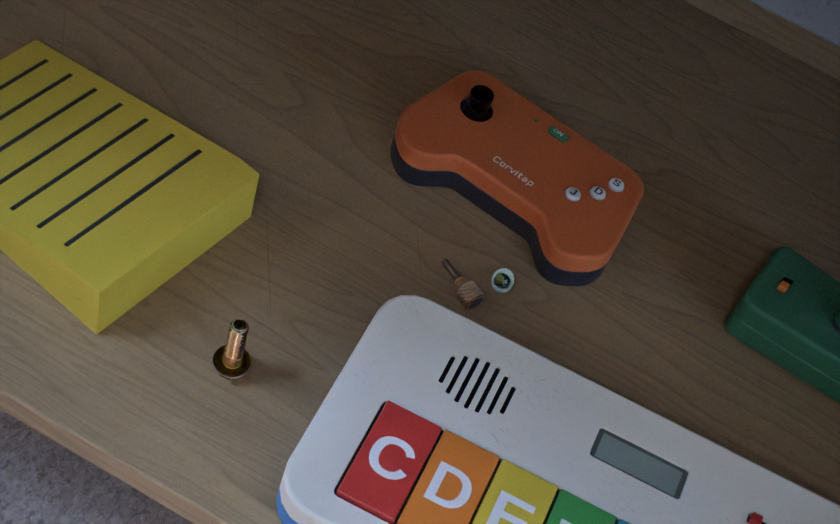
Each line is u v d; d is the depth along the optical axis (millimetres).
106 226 747
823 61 994
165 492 709
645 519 718
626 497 723
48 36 864
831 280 839
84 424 717
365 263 816
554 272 824
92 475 962
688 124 941
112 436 717
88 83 831
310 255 810
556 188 837
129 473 714
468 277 826
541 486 712
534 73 938
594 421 746
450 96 863
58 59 846
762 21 995
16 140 792
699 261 872
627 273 854
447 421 726
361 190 847
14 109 811
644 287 851
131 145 793
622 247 865
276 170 842
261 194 829
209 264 792
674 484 736
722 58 988
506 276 819
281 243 811
